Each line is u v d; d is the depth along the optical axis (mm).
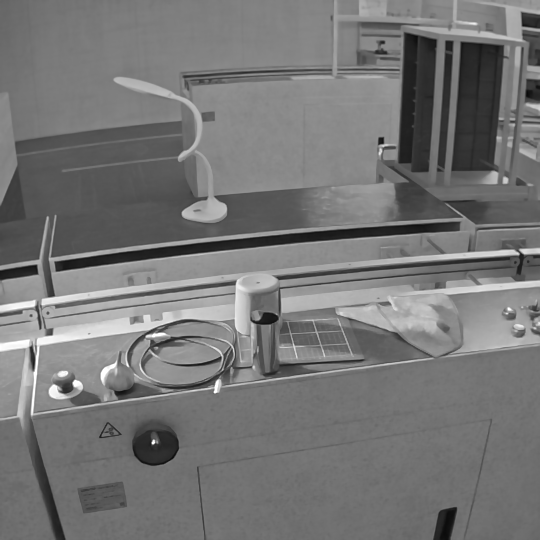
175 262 1719
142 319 1518
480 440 1382
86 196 4981
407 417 1298
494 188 2294
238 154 4190
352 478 1357
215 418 1196
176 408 1165
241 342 1274
